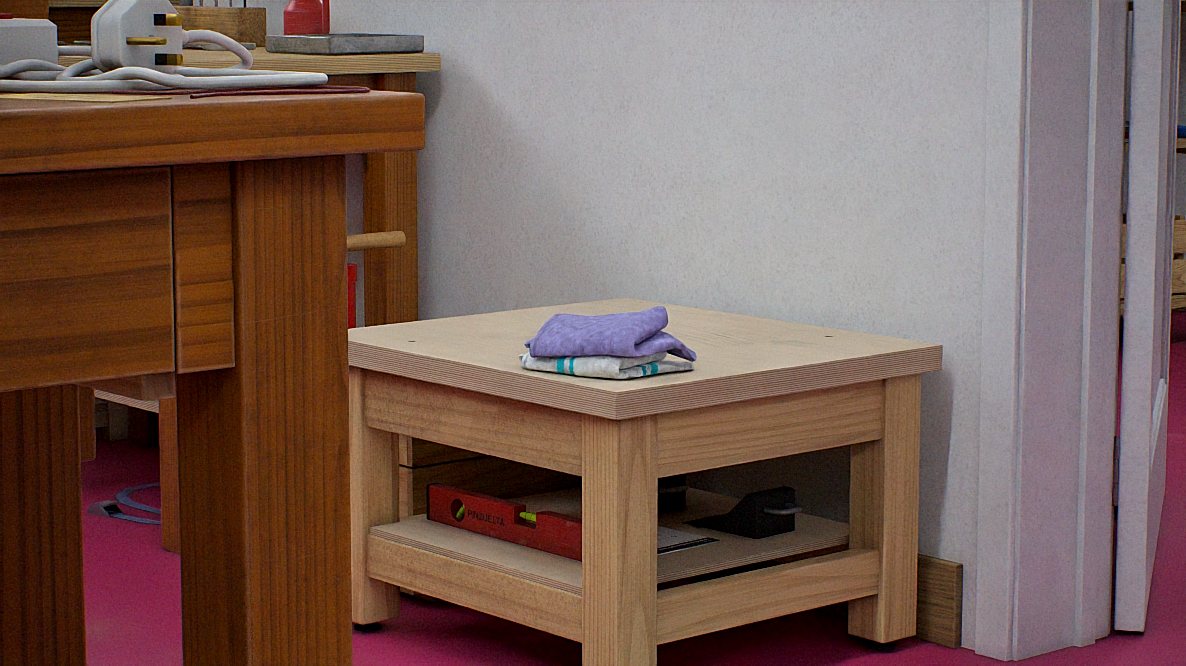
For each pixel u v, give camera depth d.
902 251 3.558
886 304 3.591
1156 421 4.007
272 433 1.318
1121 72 3.478
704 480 3.917
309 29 4.418
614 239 4.027
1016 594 3.455
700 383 3.182
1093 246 3.460
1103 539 3.564
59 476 1.570
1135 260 3.517
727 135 3.807
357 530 3.577
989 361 3.435
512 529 3.474
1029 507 3.449
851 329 3.648
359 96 1.297
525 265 4.205
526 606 3.313
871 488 3.480
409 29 4.390
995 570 3.461
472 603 3.403
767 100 3.735
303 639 1.345
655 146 3.933
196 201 1.280
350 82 4.227
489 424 3.338
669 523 3.600
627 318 3.225
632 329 3.173
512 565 3.348
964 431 3.501
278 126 1.265
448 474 3.778
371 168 4.295
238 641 1.329
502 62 4.203
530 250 4.192
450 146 4.332
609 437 3.138
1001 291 3.407
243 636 1.325
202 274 1.287
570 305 3.877
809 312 3.709
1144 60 3.477
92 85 1.320
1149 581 3.778
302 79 1.351
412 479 3.735
